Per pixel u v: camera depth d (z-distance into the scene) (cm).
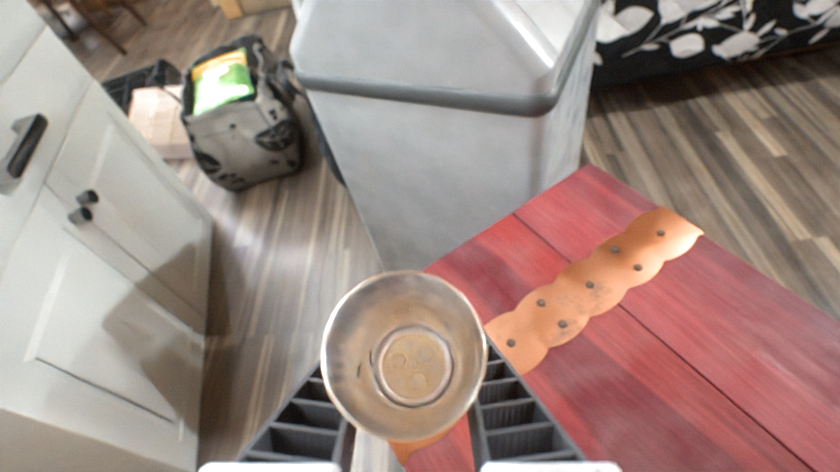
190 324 106.5
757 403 35.3
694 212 109.5
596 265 45.6
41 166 76.5
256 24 231.5
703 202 111.0
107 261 85.2
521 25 45.1
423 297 13.1
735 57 123.2
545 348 41.0
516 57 45.9
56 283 71.6
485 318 44.2
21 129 71.6
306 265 120.6
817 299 90.8
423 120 58.5
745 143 120.9
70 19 264.3
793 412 34.4
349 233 125.3
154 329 92.2
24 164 68.2
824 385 35.2
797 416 34.2
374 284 11.7
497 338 42.4
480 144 57.4
